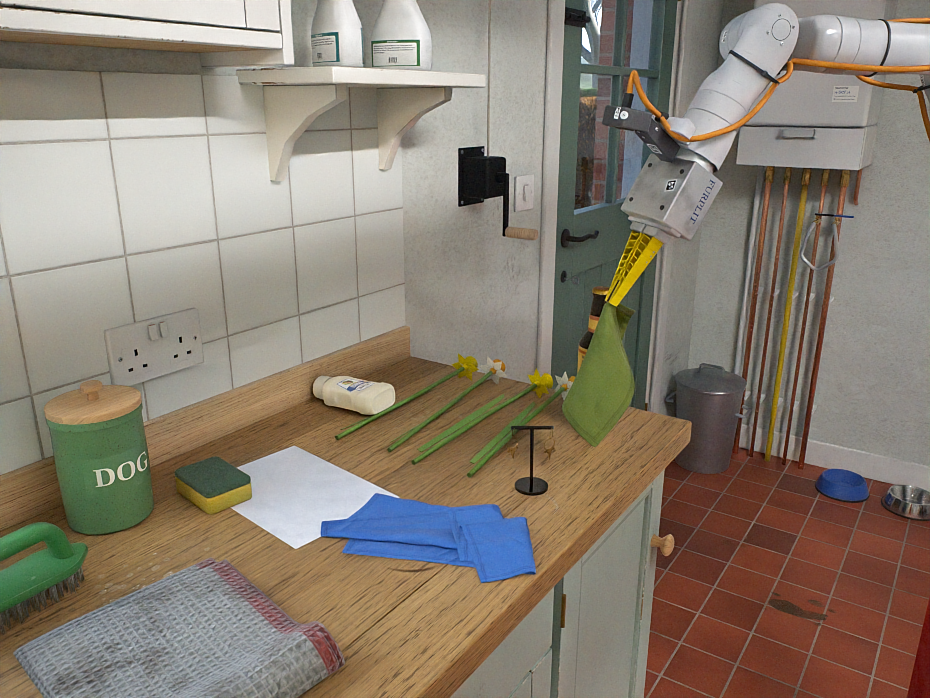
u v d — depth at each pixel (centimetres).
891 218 274.2
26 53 88.5
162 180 105.0
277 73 107.6
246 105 114.4
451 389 140.1
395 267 150.8
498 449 114.0
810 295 292.3
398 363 153.9
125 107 98.8
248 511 98.3
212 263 114.4
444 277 166.8
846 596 228.9
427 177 155.5
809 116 253.7
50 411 88.9
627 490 105.3
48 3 73.6
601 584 116.5
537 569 86.4
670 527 265.6
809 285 287.8
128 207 101.6
